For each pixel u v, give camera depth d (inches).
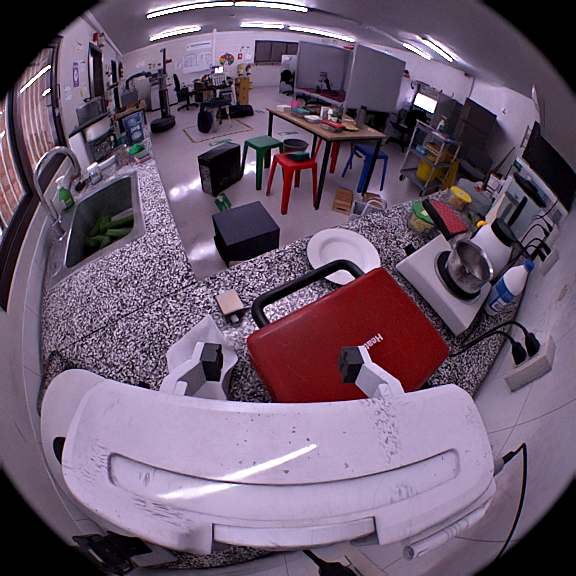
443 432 2.97
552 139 9.16
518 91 47.77
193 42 143.52
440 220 19.95
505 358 16.45
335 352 13.39
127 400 3.12
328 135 60.16
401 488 2.26
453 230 28.84
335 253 23.88
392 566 3.19
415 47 104.23
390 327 14.54
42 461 5.20
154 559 4.72
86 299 18.36
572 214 14.20
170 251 22.67
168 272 21.19
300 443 3.01
